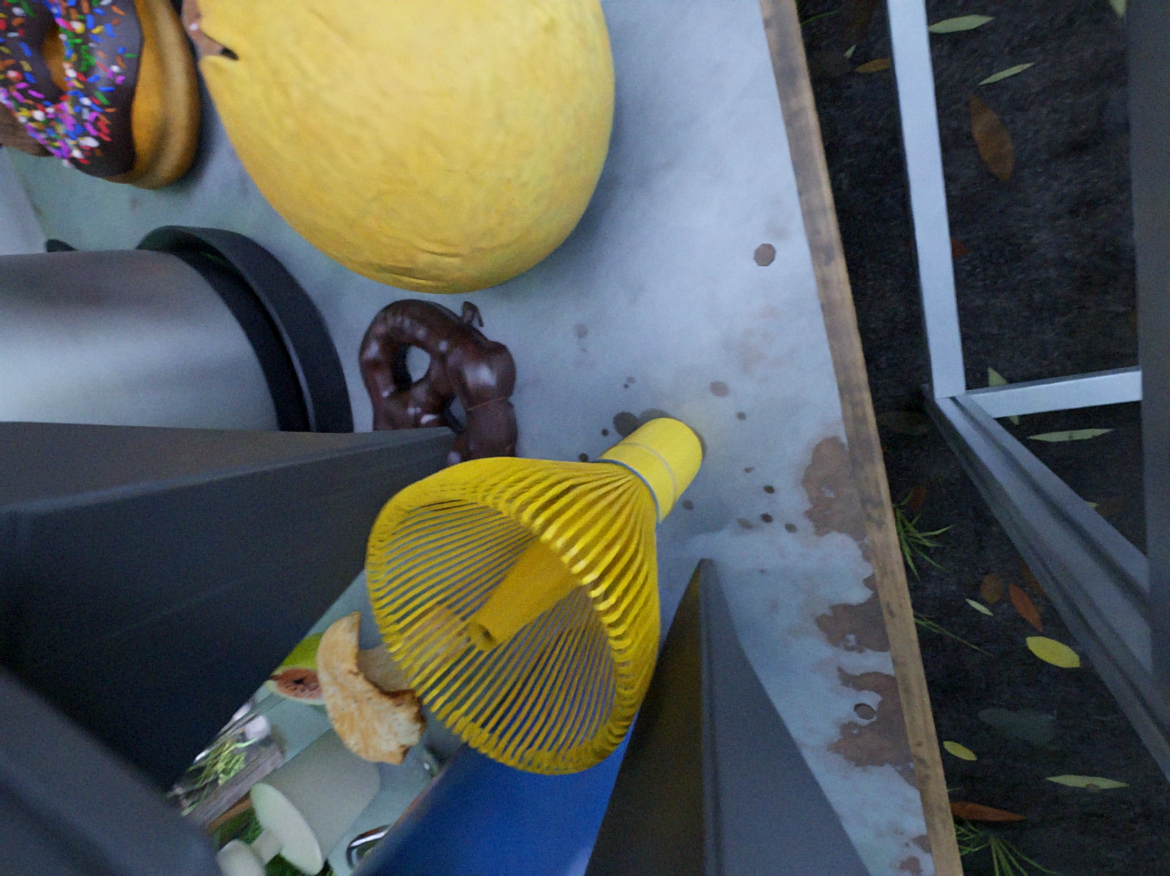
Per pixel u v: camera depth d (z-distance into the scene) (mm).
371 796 347
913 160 630
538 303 188
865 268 802
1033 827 930
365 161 97
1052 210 685
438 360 197
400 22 88
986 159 699
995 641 870
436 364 199
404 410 214
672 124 149
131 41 205
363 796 339
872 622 164
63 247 310
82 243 335
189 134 235
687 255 158
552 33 99
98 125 213
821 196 139
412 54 89
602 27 113
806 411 155
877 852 188
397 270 122
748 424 164
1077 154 659
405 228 109
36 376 169
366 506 90
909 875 185
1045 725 871
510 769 151
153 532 56
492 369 193
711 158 147
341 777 331
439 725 302
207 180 256
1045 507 366
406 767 336
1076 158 660
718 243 153
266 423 228
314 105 92
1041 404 640
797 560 170
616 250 168
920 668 164
